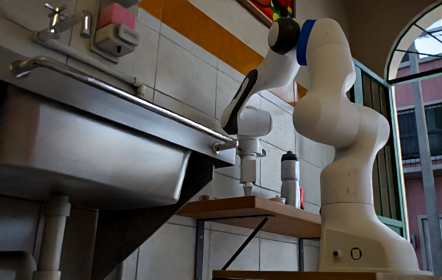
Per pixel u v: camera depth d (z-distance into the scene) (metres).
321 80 0.980
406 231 2.451
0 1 0.987
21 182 0.681
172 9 1.481
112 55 1.209
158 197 0.777
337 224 0.863
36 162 0.597
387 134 0.990
